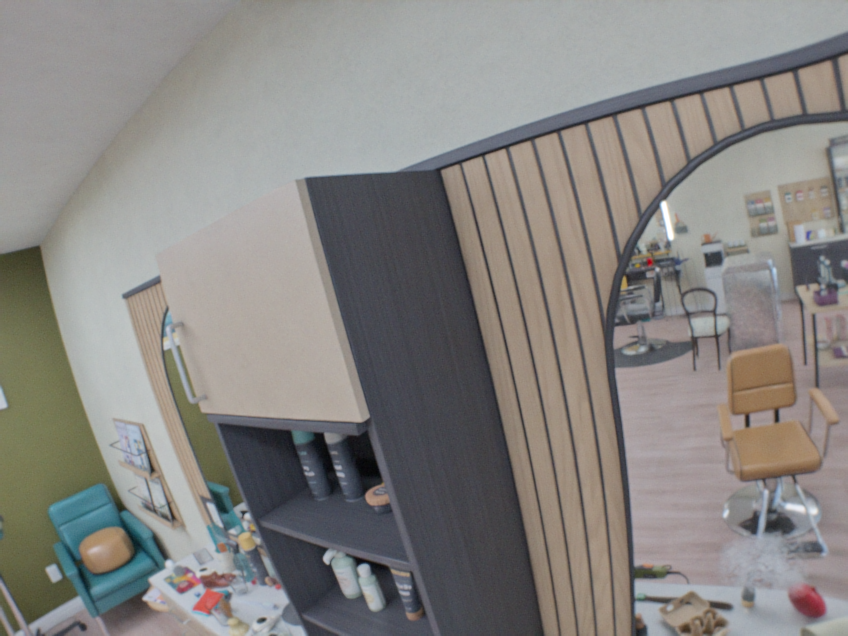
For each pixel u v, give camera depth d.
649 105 0.668
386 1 0.907
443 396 0.849
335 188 0.706
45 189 2.029
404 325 0.790
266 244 0.720
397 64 0.937
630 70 0.684
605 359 0.820
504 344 0.942
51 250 2.838
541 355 0.894
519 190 0.843
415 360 0.801
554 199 0.803
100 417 2.955
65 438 3.052
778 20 0.523
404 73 0.934
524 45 0.776
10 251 2.851
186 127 1.442
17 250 2.904
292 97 1.132
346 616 1.053
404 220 0.824
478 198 0.889
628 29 0.662
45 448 2.912
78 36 1.006
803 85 0.512
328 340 0.691
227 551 1.864
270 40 1.128
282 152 1.200
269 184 1.259
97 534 2.722
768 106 0.555
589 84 0.732
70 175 2.007
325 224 0.683
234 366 0.866
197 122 1.398
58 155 1.714
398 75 0.944
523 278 0.877
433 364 0.838
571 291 0.834
